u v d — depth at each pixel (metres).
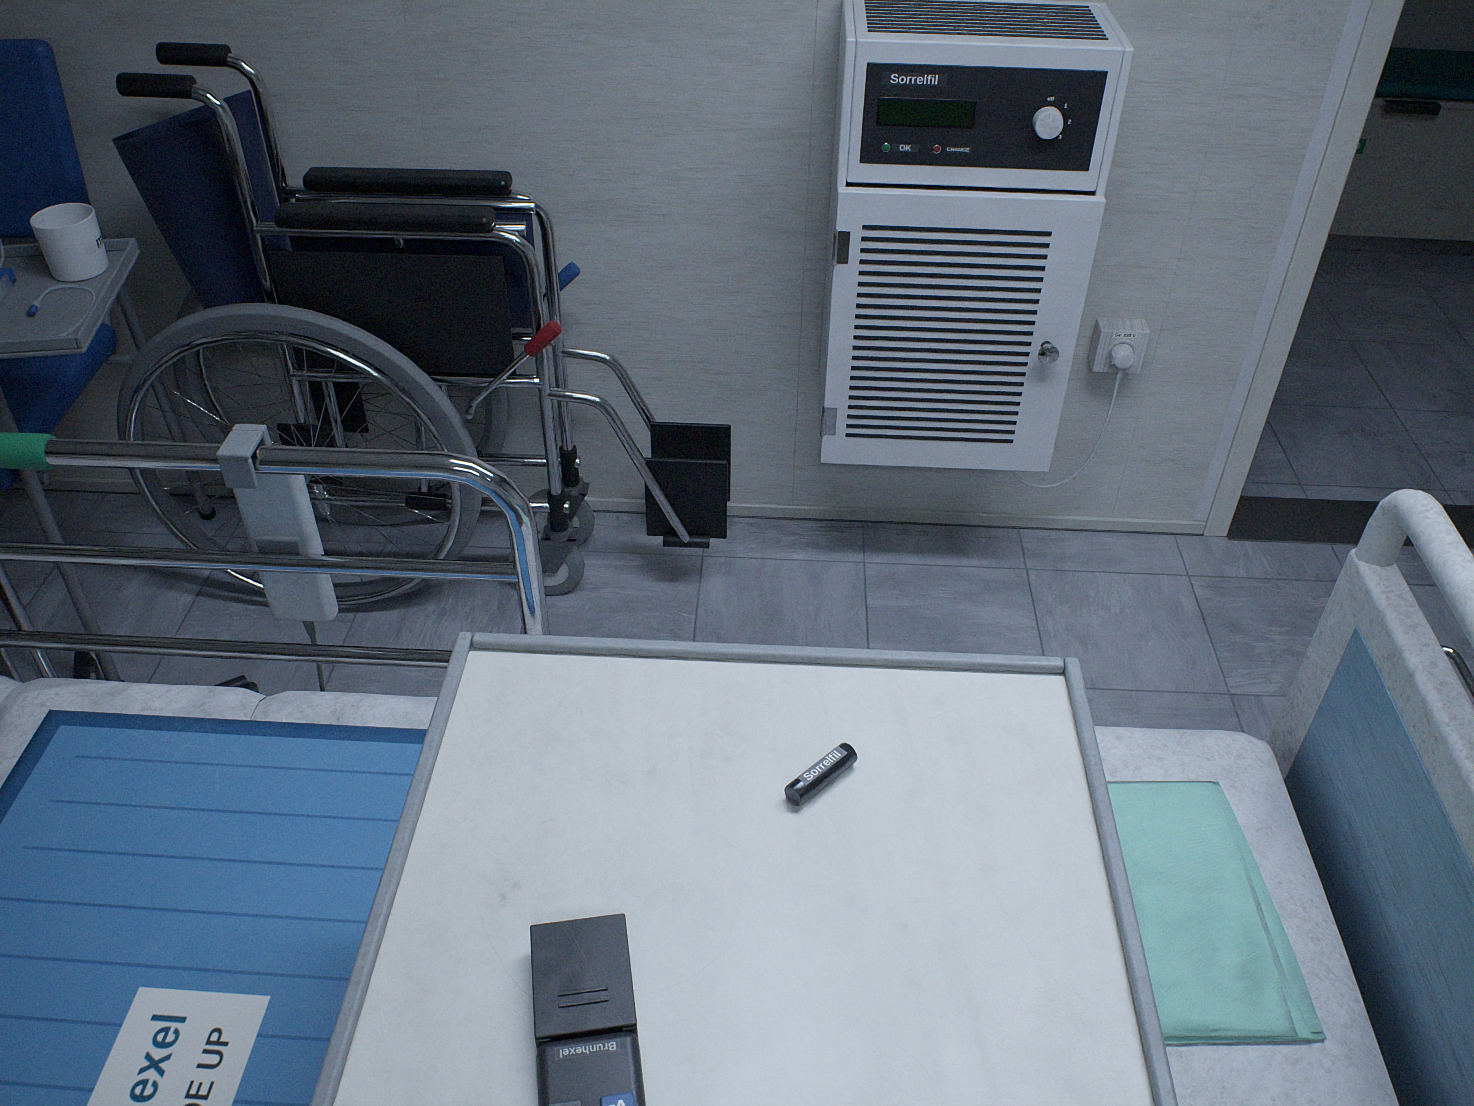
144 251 2.087
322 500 2.089
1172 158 1.893
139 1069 0.843
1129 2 1.748
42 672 1.651
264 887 0.961
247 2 1.809
